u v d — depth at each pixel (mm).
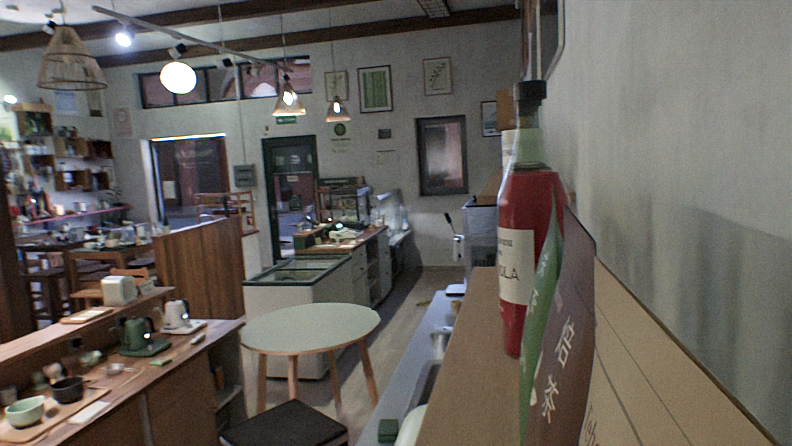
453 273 7433
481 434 399
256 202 8121
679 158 375
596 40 729
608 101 651
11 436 1833
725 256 297
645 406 105
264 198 8107
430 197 7439
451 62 7132
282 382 4189
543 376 245
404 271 7744
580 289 206
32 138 7241
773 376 245
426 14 6581
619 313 127
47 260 6743
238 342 3027
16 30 6388
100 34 6265
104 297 2738
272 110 7856
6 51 6780
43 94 7431
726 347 300
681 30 362
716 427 73
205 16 5910
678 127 375
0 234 3242
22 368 2252
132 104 8411
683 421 86
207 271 5383
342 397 3865
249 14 5785
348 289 4822
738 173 276
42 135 7175
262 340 3051
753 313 263
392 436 1648
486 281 844
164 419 2351
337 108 5543
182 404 2478
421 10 6652
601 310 148
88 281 5155
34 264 6454
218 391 2993
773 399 245
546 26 1556
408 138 7430
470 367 521
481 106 7103
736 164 278
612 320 135
